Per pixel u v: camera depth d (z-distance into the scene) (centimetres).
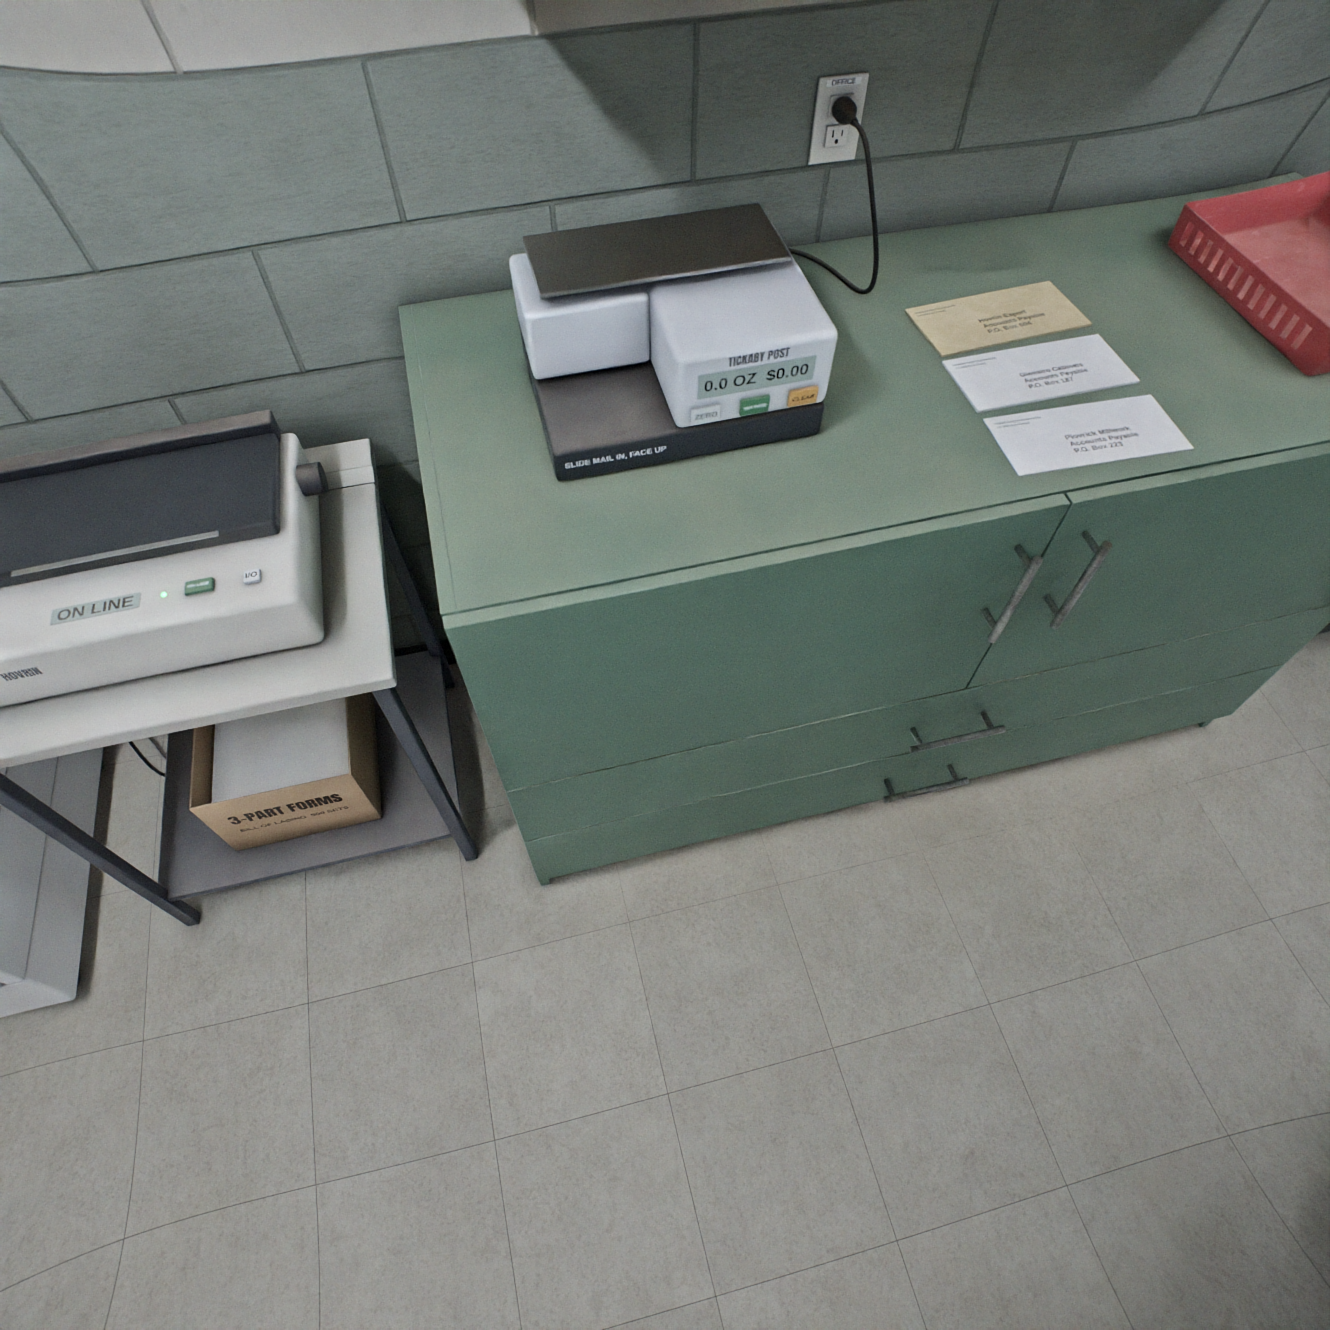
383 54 96.7
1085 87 120.0
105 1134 142.9
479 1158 141.0
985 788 177.5
